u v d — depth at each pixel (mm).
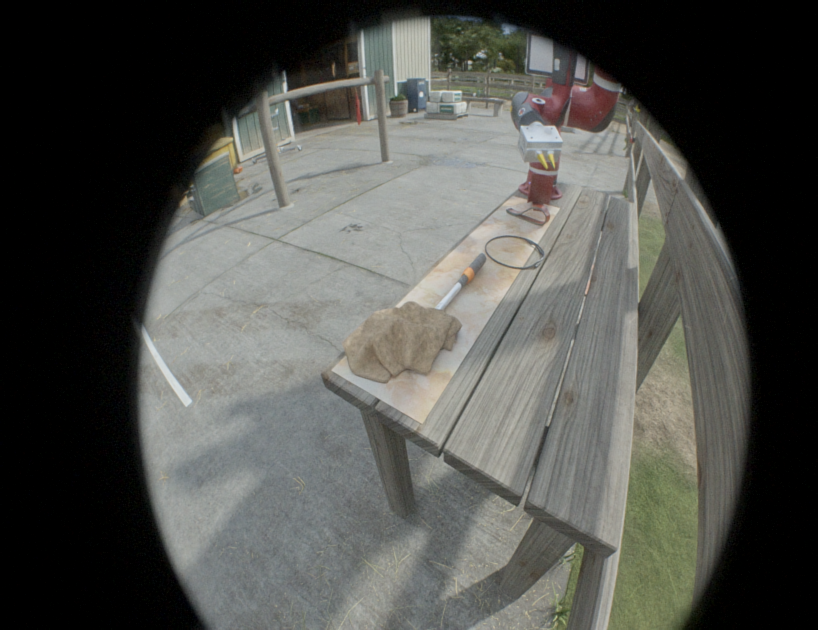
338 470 1089
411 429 448
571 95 852
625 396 488
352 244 2316
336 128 7495
